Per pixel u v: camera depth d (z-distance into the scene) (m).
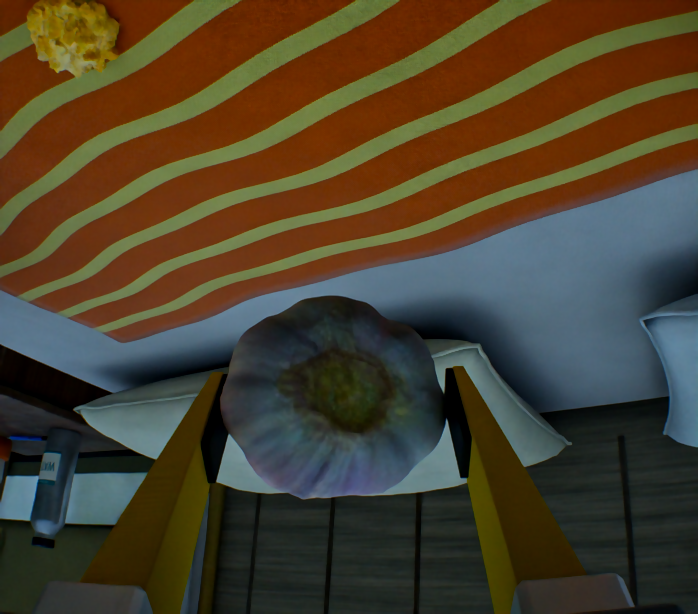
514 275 0.576
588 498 0.890
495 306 0.635
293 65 0.363
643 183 0.437
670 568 0.790
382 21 0.330
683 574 0.778
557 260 0.547
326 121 0.406
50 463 1.199
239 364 0.154
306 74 0.369
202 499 0.144
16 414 1.165
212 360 0.820
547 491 0.926
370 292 0.623
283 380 0.146
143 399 0.810
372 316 0.161
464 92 0.374
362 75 0.368
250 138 0.425
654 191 0.448
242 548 1.162
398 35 0.338
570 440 0.941
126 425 0.819
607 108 0.375
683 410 0.651
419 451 0.158
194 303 0.663
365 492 0.158
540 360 0.757
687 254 0.520
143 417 0.803
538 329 0.678
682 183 0.436
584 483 0.902
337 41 0.345
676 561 0.790
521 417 0.740
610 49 0.333
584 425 0.939
